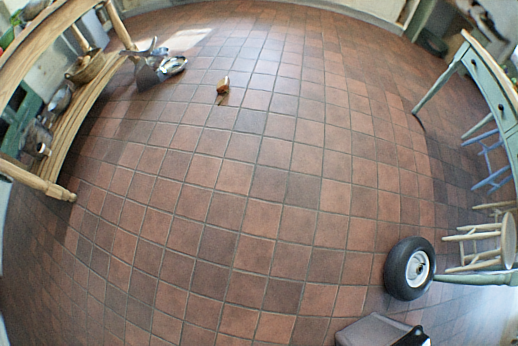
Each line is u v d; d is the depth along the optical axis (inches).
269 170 33.71
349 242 28.81
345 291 25.78
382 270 26.50
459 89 47.31
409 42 57.17
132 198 32.19
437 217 29.00
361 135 36.20
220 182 33.09
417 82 44.64
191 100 40.18
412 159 34.12
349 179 32.81
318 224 30.16
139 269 27.41
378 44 51.82
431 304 21.96
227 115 38.20
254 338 23.39
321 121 37.39
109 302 24.34
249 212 31.17
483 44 26.05
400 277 21.62
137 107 40.54
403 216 29.78
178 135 36.83
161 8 70.20
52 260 25.90
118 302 24.60
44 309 19.41
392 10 47.05
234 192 32.41
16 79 9.53
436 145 35.57
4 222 27.29
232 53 46.50
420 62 50.51
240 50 46.98
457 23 34.59
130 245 28.94
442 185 31.58
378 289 25.26
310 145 35.38
